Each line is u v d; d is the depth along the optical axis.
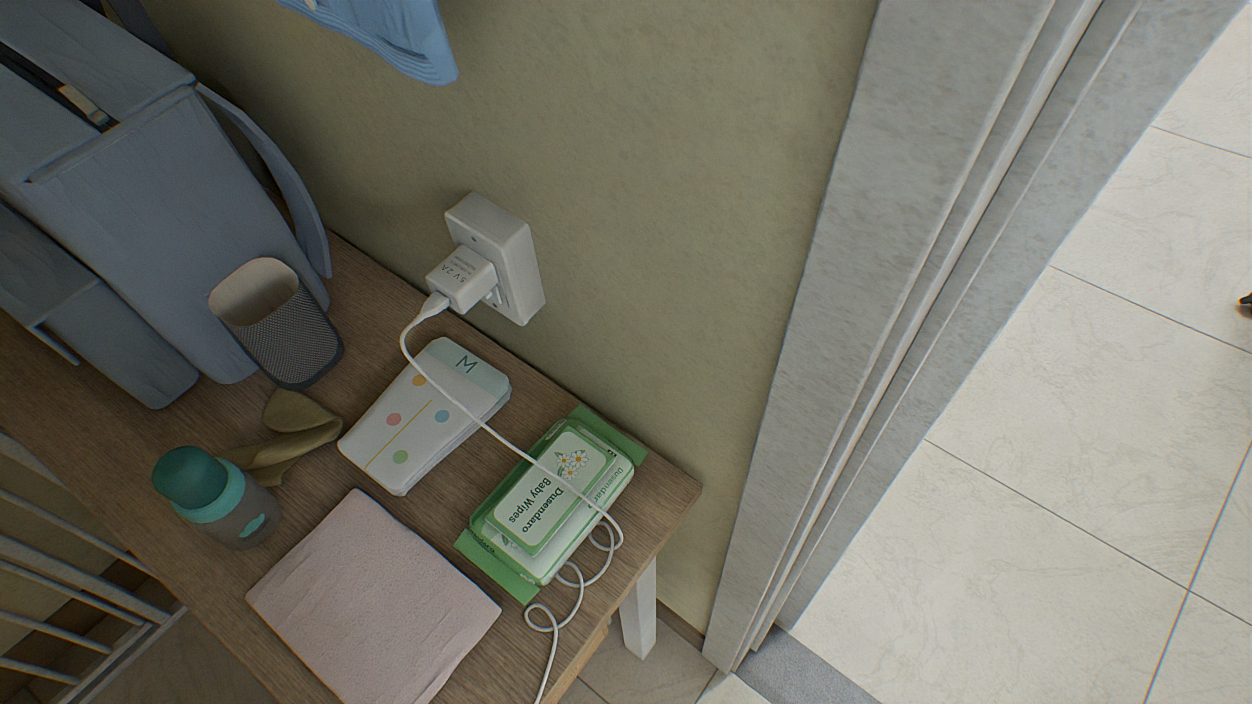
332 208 0.947
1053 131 0.357
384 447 0.787
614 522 0.731
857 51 0.328
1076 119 0.421
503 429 0.822
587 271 0.629
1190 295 1.786
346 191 0.869
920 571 1.470
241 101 0.877
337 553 0.745
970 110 0.301
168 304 0.739
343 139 0.764
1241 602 1.429
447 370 0.838
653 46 0.401
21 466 1.189
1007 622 1.417
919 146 0.327
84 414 0.852
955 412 1.647
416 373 0.836
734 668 1.353
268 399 0.853
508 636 0.708
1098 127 0.417
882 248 0.381
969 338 0.588
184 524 0.779
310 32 0.644
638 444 0.807
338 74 0.666
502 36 0.478
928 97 0.308
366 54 0.608
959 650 1.394
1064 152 0.438
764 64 0.363
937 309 0.482
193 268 0.737
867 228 0.378
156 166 0.661
